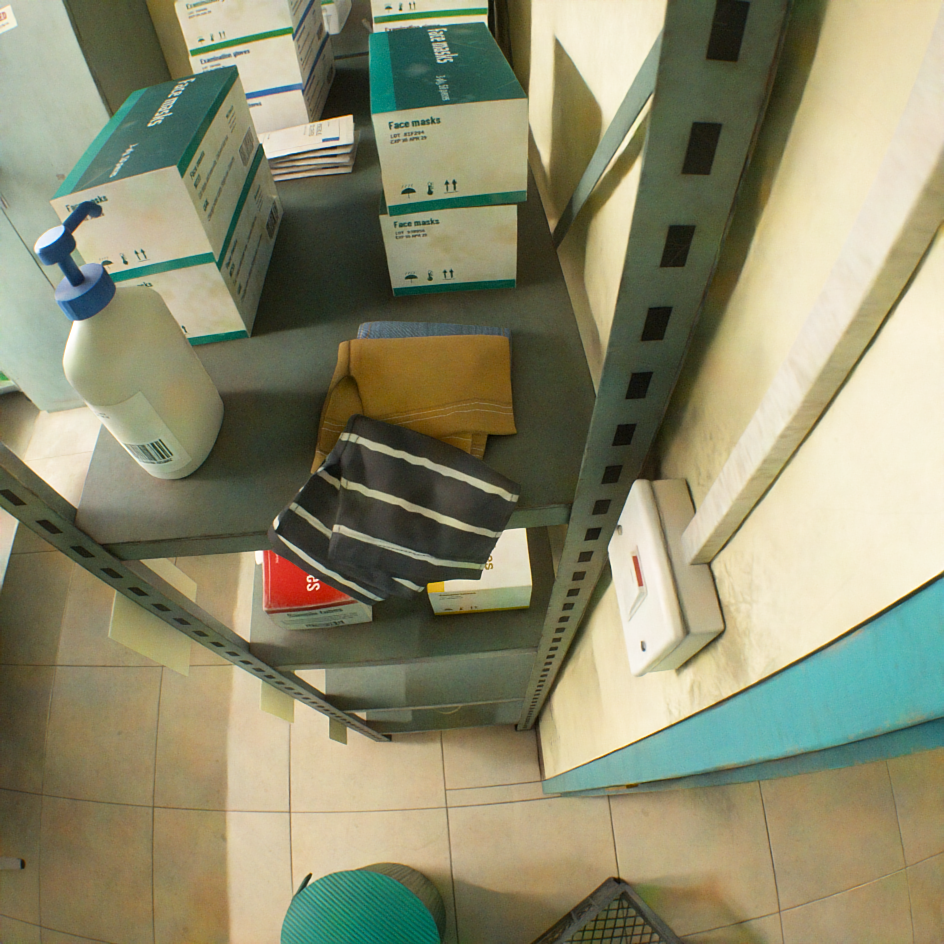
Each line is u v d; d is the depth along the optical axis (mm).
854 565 156
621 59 291
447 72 359
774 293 186
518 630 694
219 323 440
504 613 705
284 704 843
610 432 296
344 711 1002
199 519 375
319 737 1431
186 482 390
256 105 579
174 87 394
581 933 1166
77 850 1254
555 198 549
